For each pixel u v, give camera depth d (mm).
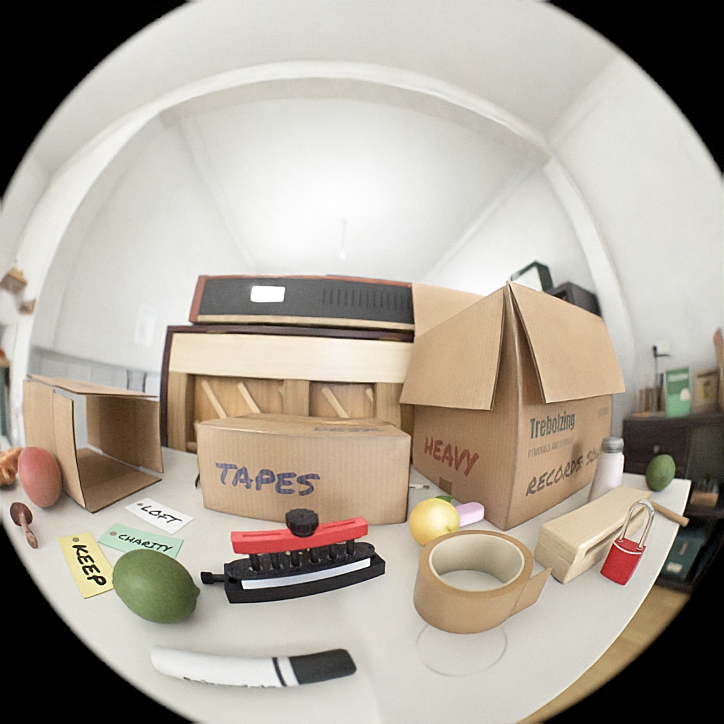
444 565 158
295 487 261
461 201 2054
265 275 590
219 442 257
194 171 1256
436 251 3112
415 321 587
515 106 760
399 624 97
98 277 645
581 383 224
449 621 85
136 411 286
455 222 2427
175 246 1395
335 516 261
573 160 826
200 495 272
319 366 604
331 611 111
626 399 719
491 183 1696
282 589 118
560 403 251
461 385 305
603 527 98
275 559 131
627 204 552
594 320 302
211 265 2132
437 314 607
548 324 246
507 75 505
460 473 333
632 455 489
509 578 116
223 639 53
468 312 343
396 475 279
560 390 208
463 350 328
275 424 336
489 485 260
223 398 595
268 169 1623
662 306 499
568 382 217
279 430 287
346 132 1304
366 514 267
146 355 1234
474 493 288
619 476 159
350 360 621
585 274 1065
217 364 554
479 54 407
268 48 390
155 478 264
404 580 154
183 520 188
